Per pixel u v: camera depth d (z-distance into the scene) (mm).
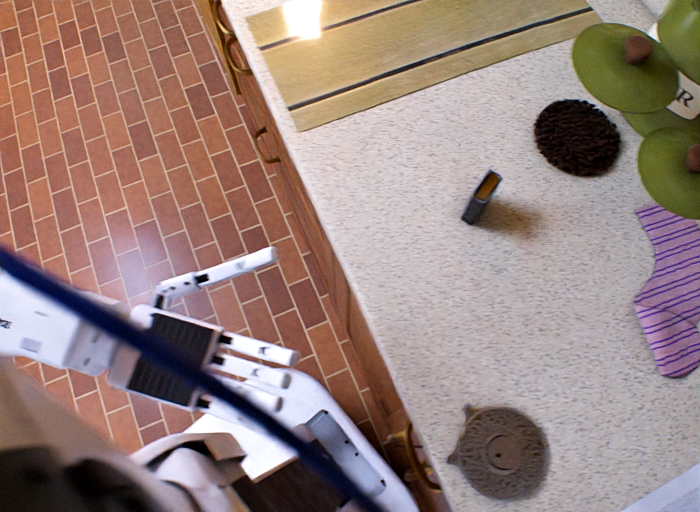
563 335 580
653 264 612
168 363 135
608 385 561
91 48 1867
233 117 1762
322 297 1540
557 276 605
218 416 452
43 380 1441
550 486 524
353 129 674
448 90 698
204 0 1405
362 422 1416
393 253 613
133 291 1539
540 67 714
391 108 686
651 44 505
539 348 575
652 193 504
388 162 657
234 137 1733
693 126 616
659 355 563
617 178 653
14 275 121
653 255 616
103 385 1440
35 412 134
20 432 118
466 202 638
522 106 690
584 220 632
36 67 1837
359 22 736
